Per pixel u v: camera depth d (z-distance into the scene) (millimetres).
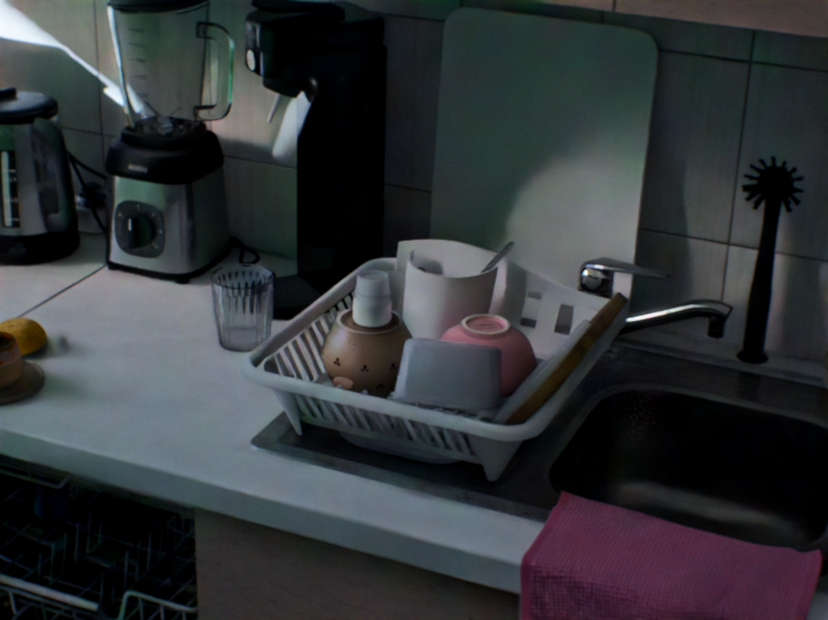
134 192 2174
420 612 1674
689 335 2090
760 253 1976
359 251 2113
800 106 1917
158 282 2213
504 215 2116
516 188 2097
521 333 1908
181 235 2180
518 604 1624
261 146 2264
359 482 1711
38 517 2273
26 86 2401
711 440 1952
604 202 2050
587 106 2023
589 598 1542
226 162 2300
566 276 2104
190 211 2177
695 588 1530
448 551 1602
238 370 1959
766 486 1938
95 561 2226
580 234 2079
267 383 1736
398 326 1818
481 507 1669
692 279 2062
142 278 2225
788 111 1925
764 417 1916
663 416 1968
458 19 2048
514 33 2026
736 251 2022
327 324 1926
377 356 1797
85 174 2417
